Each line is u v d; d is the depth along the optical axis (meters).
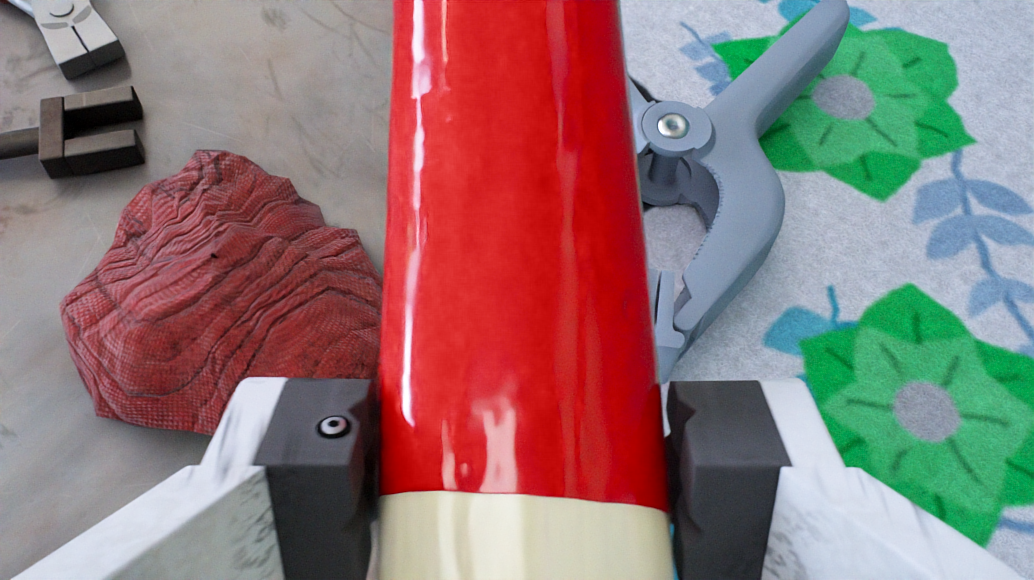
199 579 0.082
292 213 0.305
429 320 0.097
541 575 0.086
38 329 0.308
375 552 0.269
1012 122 0.359
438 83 0.106
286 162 0.348
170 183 0.307
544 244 0.097
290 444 0.090
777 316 0.309
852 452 0.283
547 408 0.091
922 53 0.378
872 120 0.358
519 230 0.097
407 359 0.097
